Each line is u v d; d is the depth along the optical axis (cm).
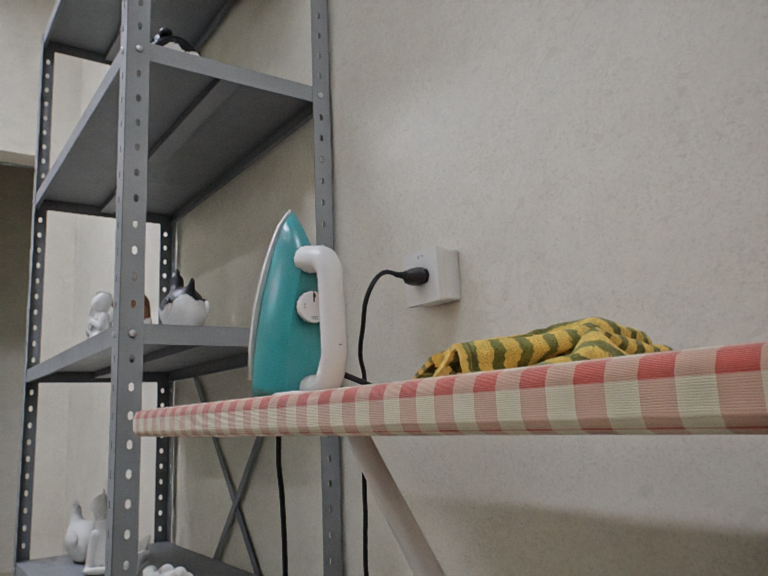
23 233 435.3
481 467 90.0
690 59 69.5
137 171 160.1
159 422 71.7
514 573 84.0
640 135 73.7
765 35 63.5
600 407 26.9
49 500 298.6
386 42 115.8
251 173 158.7
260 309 83.8
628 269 73.7
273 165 149.2
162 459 187.6
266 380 79.8
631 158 74.4
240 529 150.0
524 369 30.9
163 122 138.9
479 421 32.5
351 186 121.8
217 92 123.6
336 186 126.2
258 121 140.1
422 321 102.4
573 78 81.8
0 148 311.5
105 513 148.8
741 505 62.3
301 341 81.1
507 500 85.8
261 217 152.4
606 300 75.8
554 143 83.6
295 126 136.3
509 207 89.1
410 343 104.4
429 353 100.5
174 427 67.8
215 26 180.6
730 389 22.7
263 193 152.5
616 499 73.0
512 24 91.0
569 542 77.6
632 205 73.9
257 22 161.9
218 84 120.7
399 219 109.1
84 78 331.8
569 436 78.6
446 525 94.8
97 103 123.6
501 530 86.3
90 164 159.3
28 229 437.3
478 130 95.1
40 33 329.9
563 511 78.6
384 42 116.3
